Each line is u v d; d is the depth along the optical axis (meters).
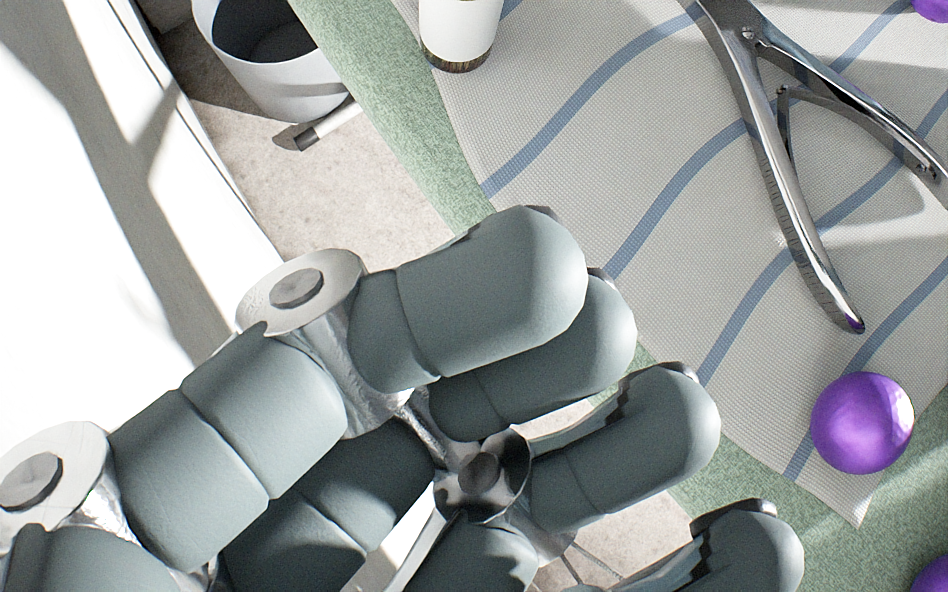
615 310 0.076
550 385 0.071
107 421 0.130
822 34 0.338
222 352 0.057
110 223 0.239
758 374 0.246
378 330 0.062
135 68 0.605
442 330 0.061
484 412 0.072
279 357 0.058
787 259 0.274
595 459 0.071
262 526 0.057
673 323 0.254
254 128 1.135
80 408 0.122
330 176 1.115
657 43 0.320
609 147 0.290
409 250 1.073
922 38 0.348
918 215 0.292
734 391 0.242
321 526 0.059
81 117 0.292
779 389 0.244
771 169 0.278
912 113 0.322
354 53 0.295
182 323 0.248
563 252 0.066
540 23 0.316
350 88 0.299
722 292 0.263
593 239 0.268
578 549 0.688
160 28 1.175
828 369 0.250
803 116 0.311
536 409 0.072
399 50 0.299
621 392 0.079
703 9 0.311
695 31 0.327
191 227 0.408
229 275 0.430
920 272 0.277
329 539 0.059
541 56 0.307
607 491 0.069
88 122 0.300
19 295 0.129
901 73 0.334
